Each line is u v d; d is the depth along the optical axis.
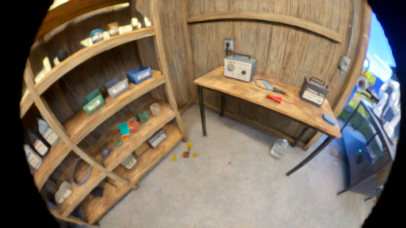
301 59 0.696
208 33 1.081
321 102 0.545
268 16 0.623
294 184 0.777
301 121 0.543
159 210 0.676
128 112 0.994
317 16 0.384
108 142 0.673
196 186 0.896
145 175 0.944
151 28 0.501
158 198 0.770
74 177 0.326
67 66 0.189
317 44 0.526
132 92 0.580
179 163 1.088
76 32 0.266
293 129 1.109
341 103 0.543
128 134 0.752
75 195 0.227
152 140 1.000
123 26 0.599
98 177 0.433
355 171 0.403
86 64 0.467
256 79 0.890
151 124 0.848
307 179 0.771
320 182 0.681
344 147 0.881
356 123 1.141
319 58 0.576
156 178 0.934
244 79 0.839
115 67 0.718
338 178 0.599
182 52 1.329
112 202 0.529
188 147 1.247
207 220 0.637
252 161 1.072
